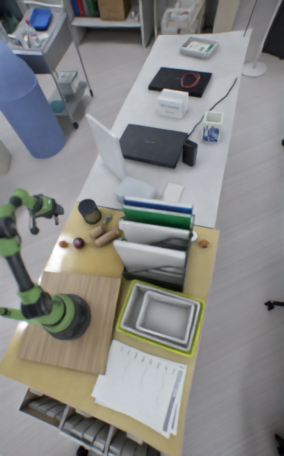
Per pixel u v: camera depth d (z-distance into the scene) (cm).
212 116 131.6
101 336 94.8
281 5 285.3
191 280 102.4
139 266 93.0
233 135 256.2
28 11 250.9
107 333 95.0
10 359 97.3
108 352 92.8
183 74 165.3
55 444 156.7
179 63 177.1
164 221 82.6
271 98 275.2
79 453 145.9
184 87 158.3
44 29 234.3
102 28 403.3
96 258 112.9
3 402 170.8
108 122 291.8
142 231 83.9
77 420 101.4
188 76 163.5
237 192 223.5
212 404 153.7
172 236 81.5
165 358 90.4
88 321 96.0
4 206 69.9
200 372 162.8
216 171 127.0
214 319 177.1
